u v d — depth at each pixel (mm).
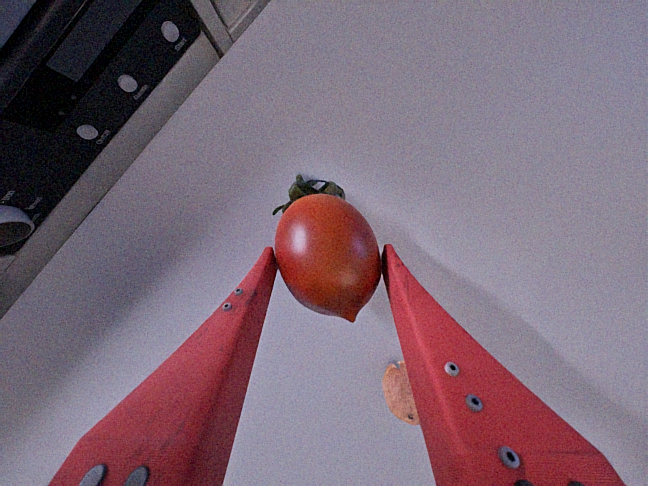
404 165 143
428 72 135
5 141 182
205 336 67
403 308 75
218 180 146
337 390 166
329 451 174
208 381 56
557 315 156
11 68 156
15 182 211
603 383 163
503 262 151
